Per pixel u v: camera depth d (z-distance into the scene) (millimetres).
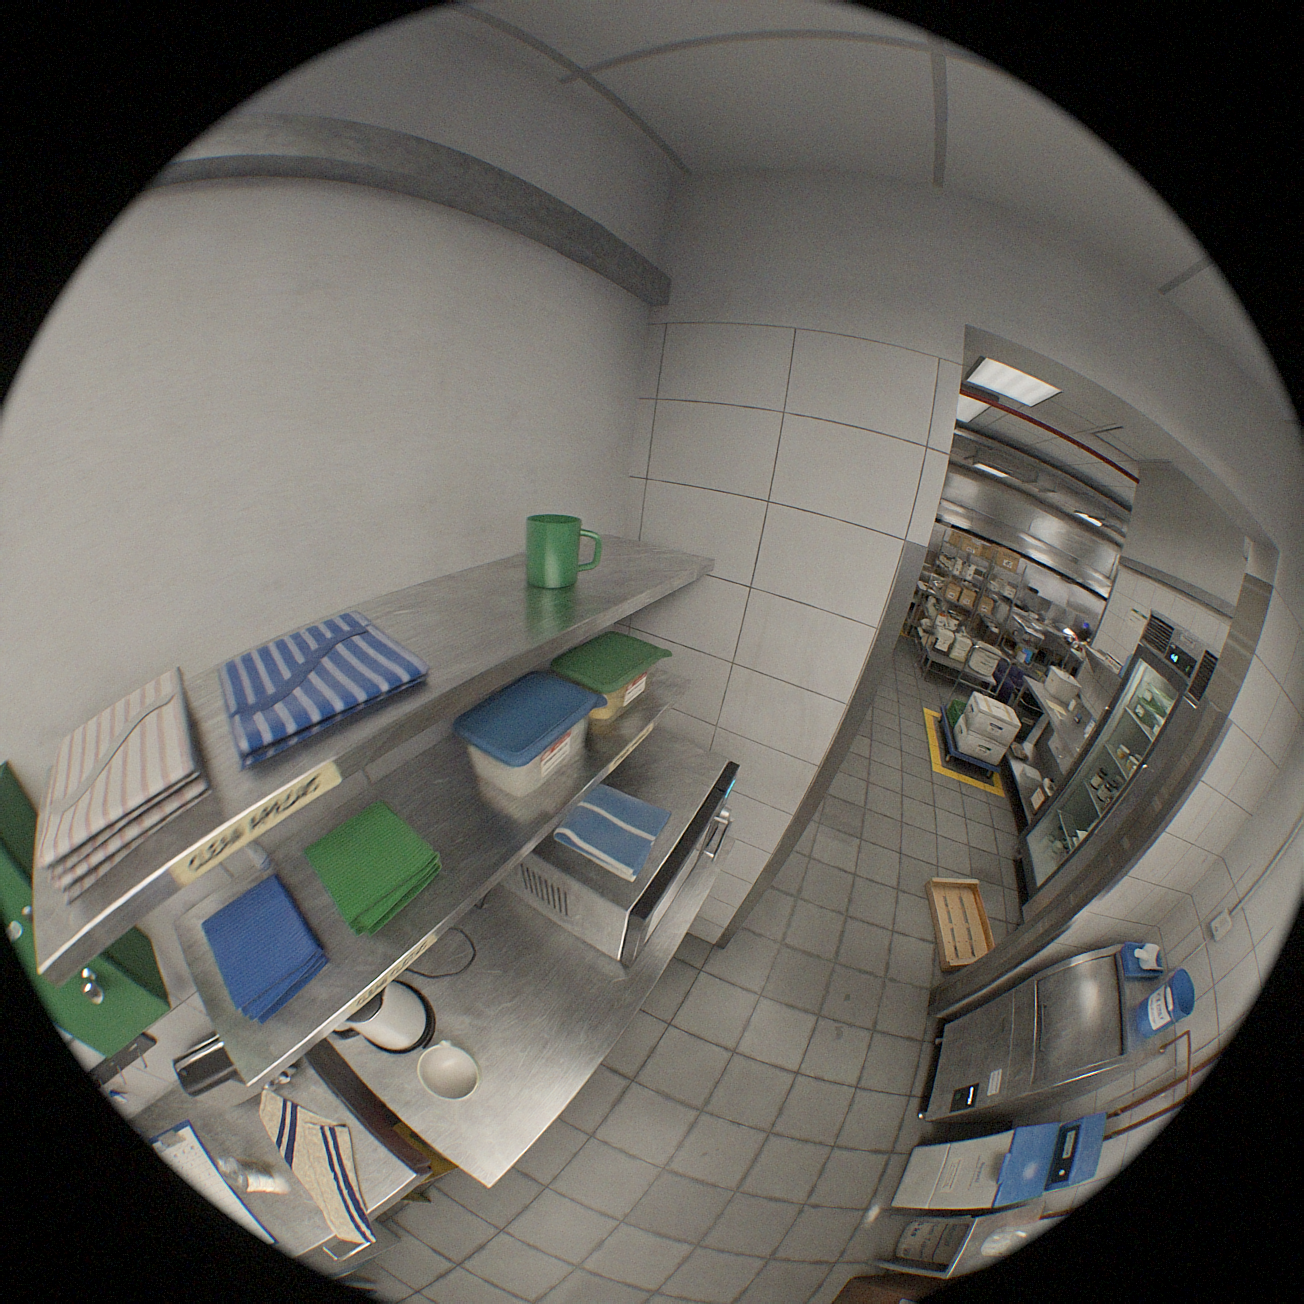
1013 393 1731
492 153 217
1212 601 642
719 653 998
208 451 201
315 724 246
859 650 817
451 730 699
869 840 2147
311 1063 299
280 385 242
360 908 343
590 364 654
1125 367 227
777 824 1113
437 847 483
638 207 496
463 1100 392
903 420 586
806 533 782
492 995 621
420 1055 451
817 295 542
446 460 497
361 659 323
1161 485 1077
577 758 691
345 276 223
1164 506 1087
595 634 1056
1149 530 1329
